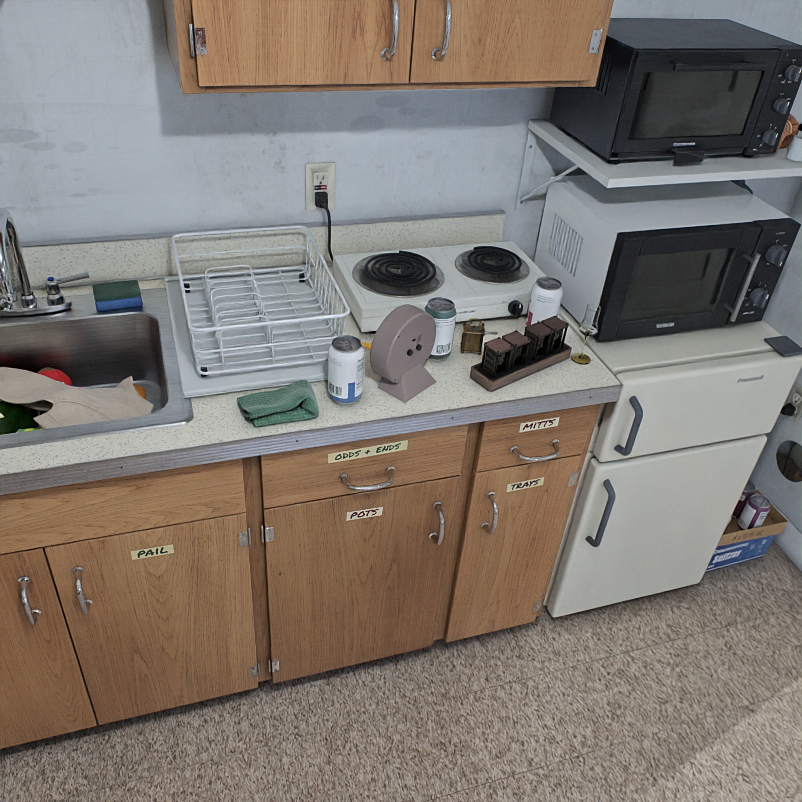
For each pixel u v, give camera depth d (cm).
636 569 213.2
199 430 135.4
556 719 195.1
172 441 132.6
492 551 180.9
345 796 176.2
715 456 192.5
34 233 164.7
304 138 170.4
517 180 193.4
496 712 195.5
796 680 209.3
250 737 185.7
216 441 133.4
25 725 166.4
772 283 181.3
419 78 137.3
